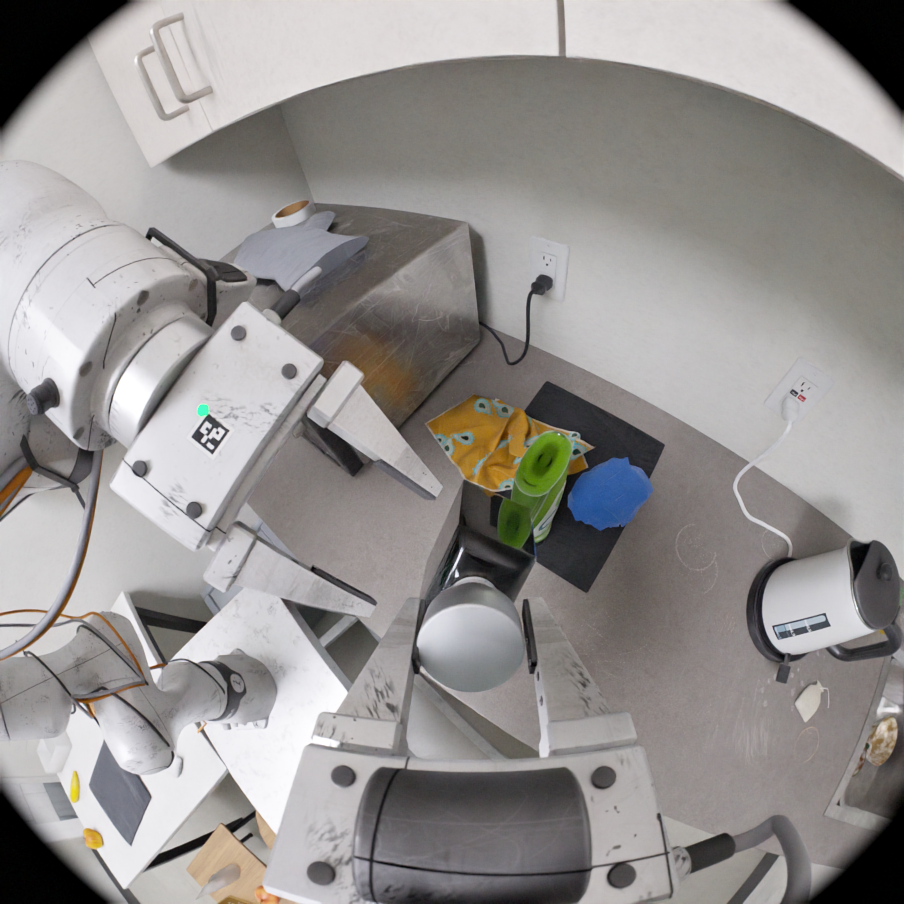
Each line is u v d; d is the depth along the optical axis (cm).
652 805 5.0
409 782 5.5
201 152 44.8
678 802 31.4
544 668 10.9
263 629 66.0
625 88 24.2
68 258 6.4
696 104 21.0
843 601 25.4
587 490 53.5
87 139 24.0
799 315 31.4
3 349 6.0
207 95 18.3
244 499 12.7
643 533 52.8
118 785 43.7
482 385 70.2
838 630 25.9
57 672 21.2
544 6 6.6
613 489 53.2
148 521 78.1
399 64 11.9
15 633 41.5
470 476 60.3
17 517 41.3
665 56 6.4
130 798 42.3
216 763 51.5
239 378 11.6
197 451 10.7
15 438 8.6
